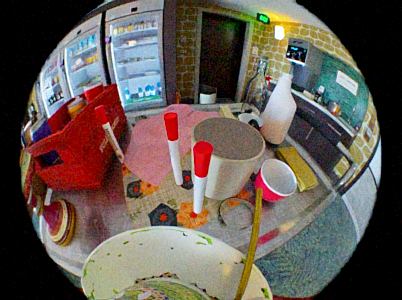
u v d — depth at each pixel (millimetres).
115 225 159
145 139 305
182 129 326
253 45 2035
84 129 159
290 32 1212
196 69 2237
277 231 162
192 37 1751
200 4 1224
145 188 214
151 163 255
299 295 364
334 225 820
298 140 1421
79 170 157
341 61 596
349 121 797
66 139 114
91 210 167
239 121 203
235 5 1129
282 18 1050
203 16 1609
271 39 1727
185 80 2368
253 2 835
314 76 1157
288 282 537
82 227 140
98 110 155
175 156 166
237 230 170
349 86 680
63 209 132
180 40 1747
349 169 169
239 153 145
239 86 2775
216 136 167
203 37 2007
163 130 304
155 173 237
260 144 161
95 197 187
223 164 141
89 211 165
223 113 400
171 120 127
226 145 154
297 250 748
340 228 757
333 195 194
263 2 721
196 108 472
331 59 775
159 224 170
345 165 1055
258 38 1909
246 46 2053
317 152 1150
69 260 80
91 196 187
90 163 172
